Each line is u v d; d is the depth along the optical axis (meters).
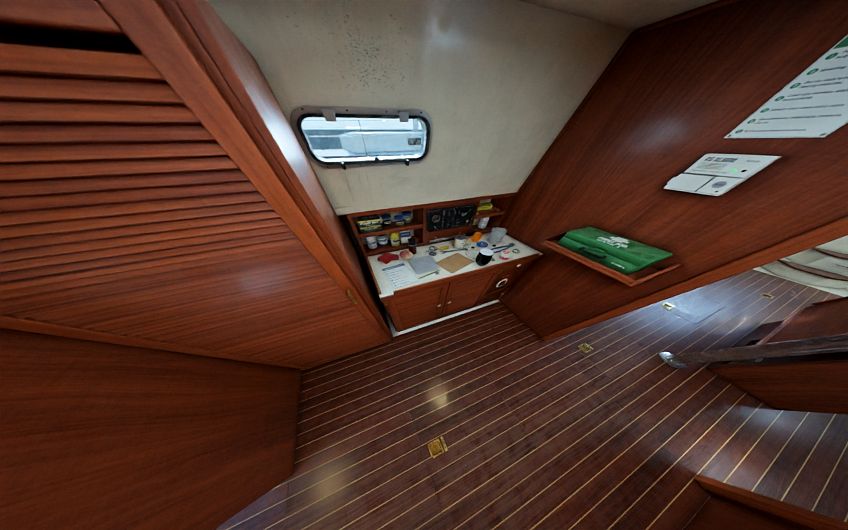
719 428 0.976
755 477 0.836
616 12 0.466
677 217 0.607
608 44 0.560
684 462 0.876
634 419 1.011
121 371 0.481
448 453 0.911
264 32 0.352
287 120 0.477
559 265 1.054
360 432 0.980
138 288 0.366
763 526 0.648
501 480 0.837
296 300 0.576
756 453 0.898
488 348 1.360
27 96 0.174
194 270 0.378
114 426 0.437
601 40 0.545
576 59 0.569
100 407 0.429
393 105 0.523
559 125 0.773
